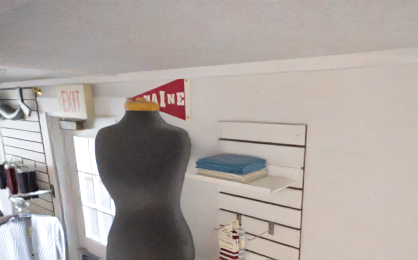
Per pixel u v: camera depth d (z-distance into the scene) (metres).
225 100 1.252
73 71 1.453
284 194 1.151
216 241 1.450
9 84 2.445
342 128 0.995
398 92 0.882
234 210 1.316
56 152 2.269
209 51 0.908
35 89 2.232
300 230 1.154
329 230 1.094
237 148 1.239
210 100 1.299
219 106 1.276
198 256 1.537
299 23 0.592
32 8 0.523
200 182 1.434
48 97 2.113
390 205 0.956
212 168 1.110
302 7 0.497
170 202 1.305
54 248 2.302
